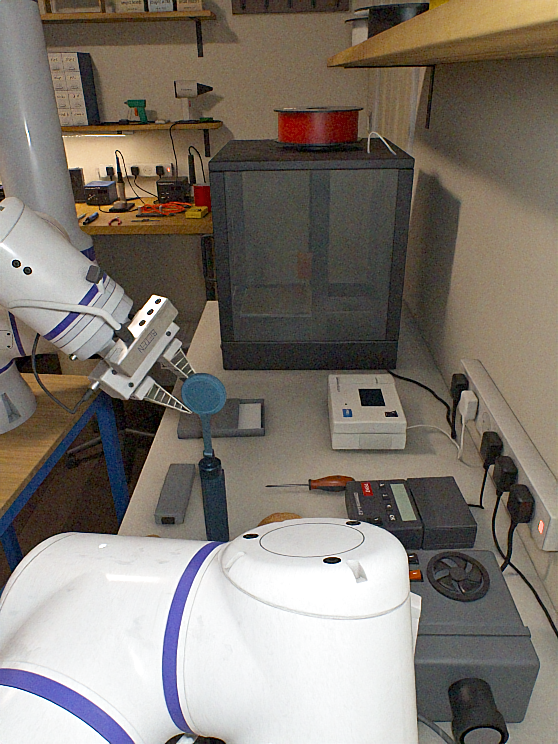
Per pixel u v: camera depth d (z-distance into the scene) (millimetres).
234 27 2451
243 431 1059
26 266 568
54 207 1003
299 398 1188
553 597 723
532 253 784
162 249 2922
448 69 1210
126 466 2266
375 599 259
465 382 955
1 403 1088
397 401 1046
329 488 908
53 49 2510
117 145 2691
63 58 2366
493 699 536
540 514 677
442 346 1267
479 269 1010
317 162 1086
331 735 253
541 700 611
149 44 2490
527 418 803
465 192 1092
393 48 457
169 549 324
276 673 257
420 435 1059
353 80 2533
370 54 596
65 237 667
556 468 714
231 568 278
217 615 279
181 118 2627
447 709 572
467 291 1081
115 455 1364
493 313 939
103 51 2508
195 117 2624
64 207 1018
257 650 262
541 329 756
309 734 253
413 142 1571
